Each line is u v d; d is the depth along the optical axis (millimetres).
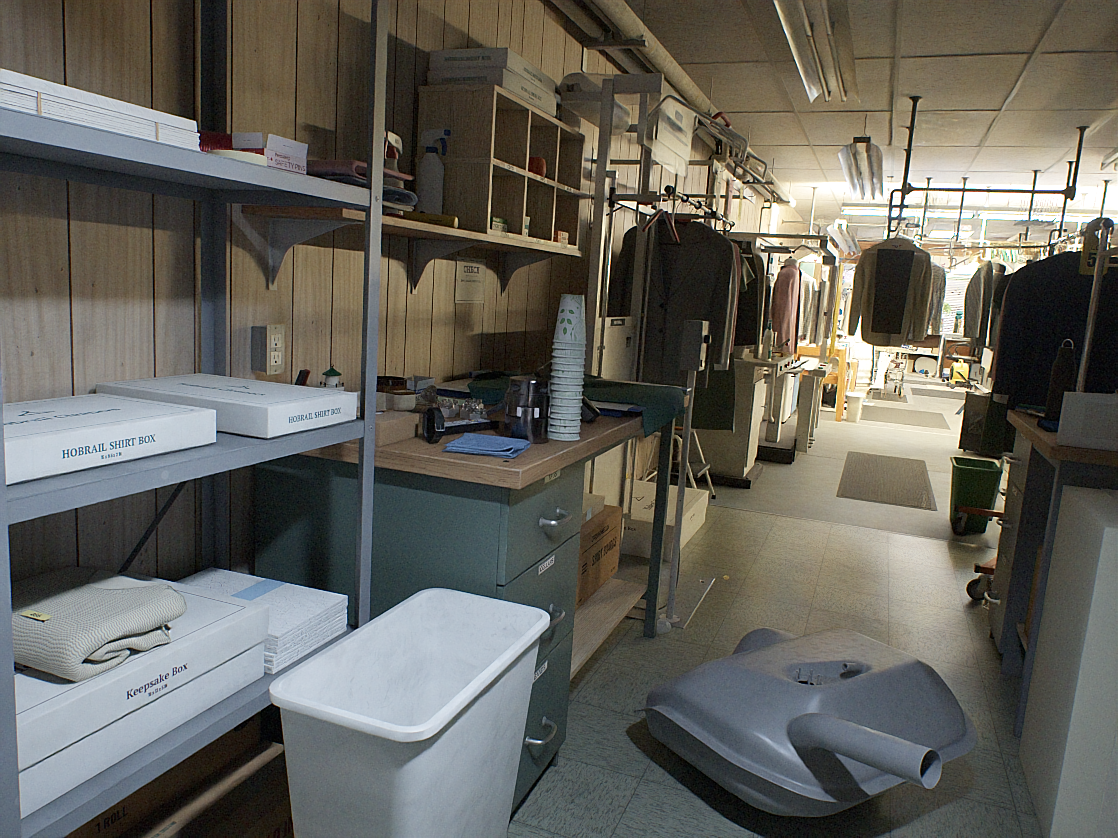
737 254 4121
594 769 2204
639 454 5155
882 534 4668
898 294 5881
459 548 1706
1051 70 4141
